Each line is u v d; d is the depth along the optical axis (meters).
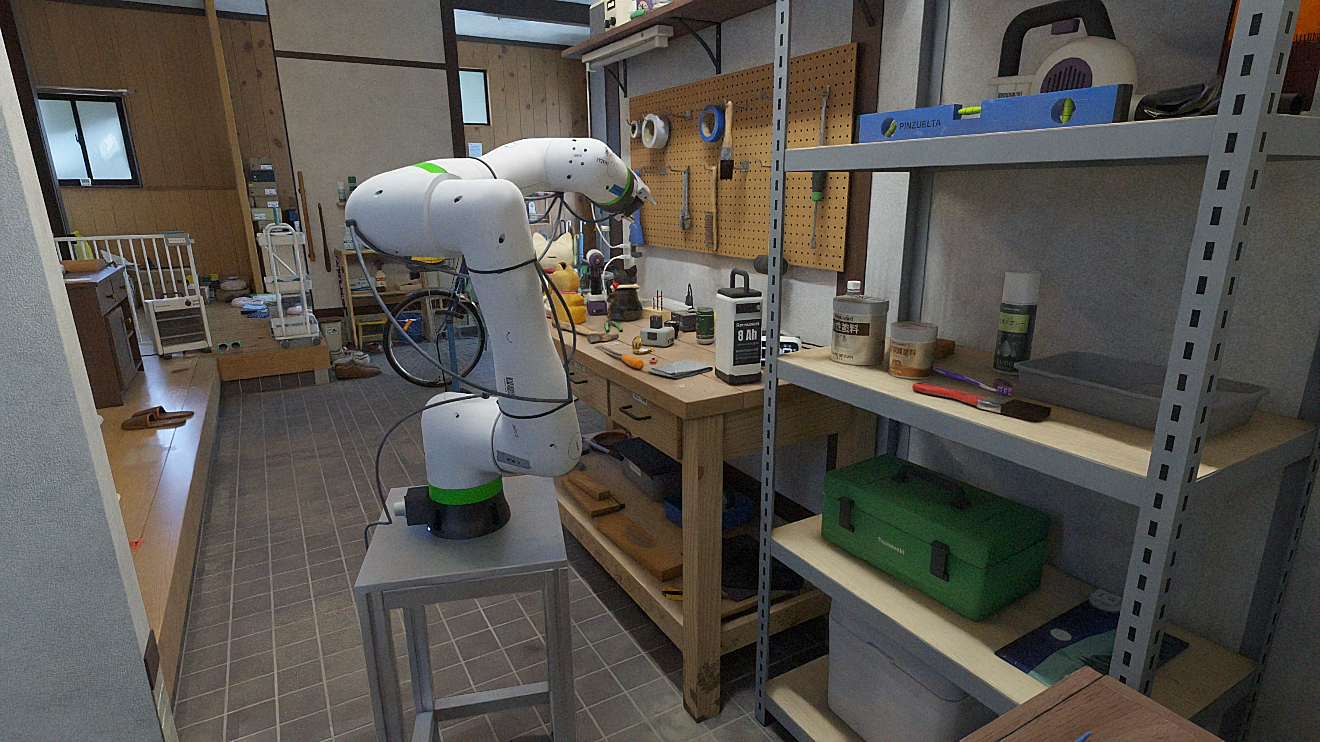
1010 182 1.420
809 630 2.091
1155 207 1.199
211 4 6.048
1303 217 1.034
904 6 1.580
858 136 1.250
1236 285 0.779
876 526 1.432
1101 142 0.851
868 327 1.382
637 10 2.199
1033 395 1.169
